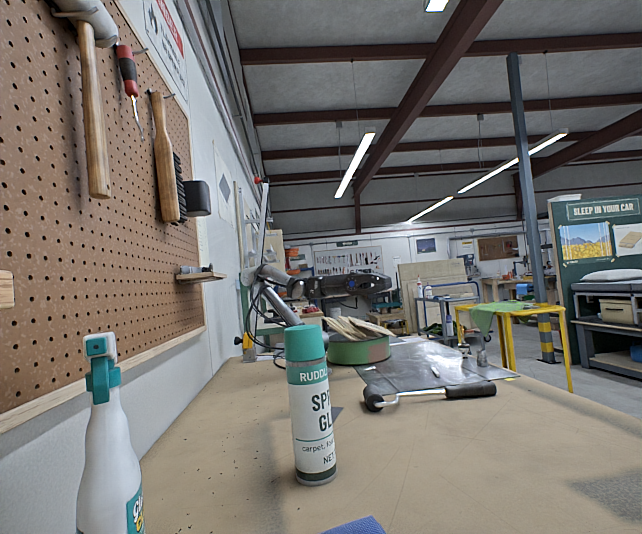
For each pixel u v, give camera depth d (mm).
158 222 784
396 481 474
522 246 9338
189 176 1091
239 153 2560
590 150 7032
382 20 3496
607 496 408
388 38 3801
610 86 5402
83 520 311
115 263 570
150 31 922
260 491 483
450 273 5838
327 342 1121
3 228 353
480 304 3028
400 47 3916
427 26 3663
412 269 5789
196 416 813
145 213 719
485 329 2614
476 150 7592
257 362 1366
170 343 776
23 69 406
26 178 391
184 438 691
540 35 4044
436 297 3520
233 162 2382
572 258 3720
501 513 394
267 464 556
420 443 574
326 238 8841
